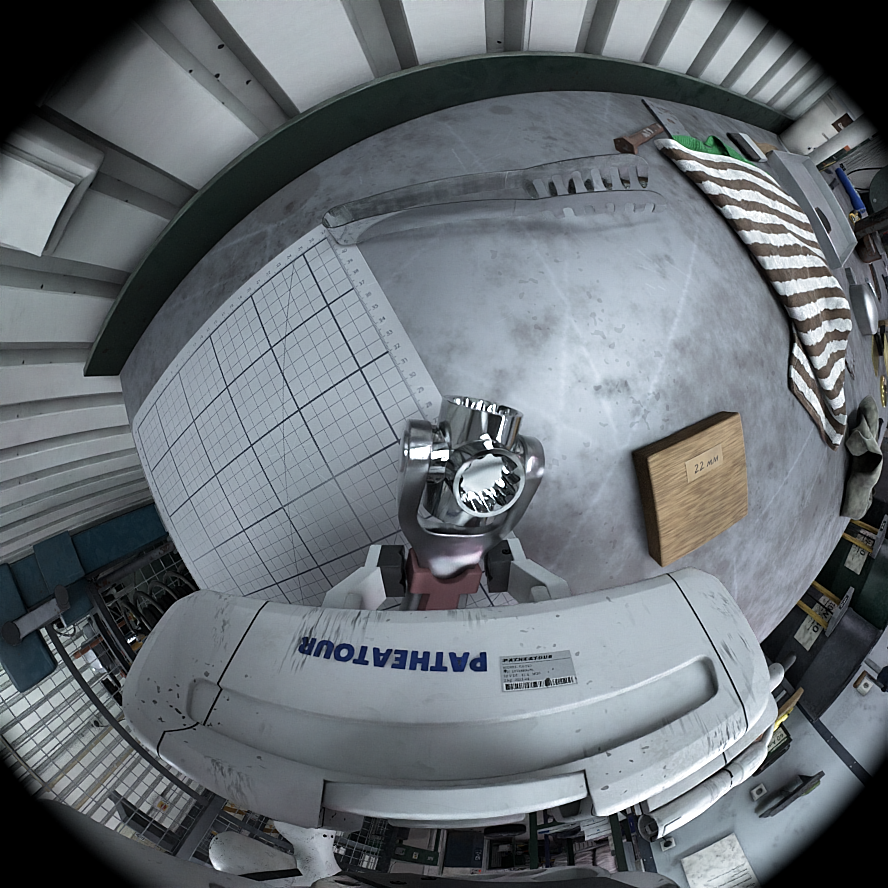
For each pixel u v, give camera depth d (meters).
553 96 0.133
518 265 0.170
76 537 0.222
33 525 0.164
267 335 0.189
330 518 0.203
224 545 0.218
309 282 0.181
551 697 0.055
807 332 0.119
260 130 0.111
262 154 0.122
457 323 0.179
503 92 0.133
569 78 0.106
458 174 0.162
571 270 0.167
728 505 0.155
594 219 0.158
